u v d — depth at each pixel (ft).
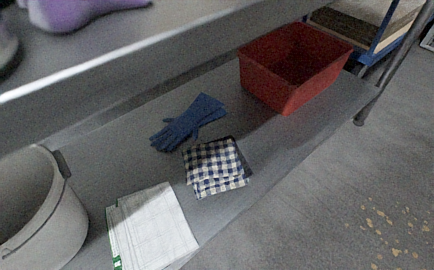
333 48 3.399
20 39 0.555
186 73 5.058
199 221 2.273
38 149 1.873
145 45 0.552
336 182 3.436
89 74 0.505
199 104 3.216
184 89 3.484
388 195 3.307
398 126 4.112
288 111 3.051
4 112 0.443
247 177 2.535
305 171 3.553
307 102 3.308
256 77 3.121
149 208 2.287
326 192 3.339
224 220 2.278
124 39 0.553
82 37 0.560
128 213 2.256
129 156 2.743
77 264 2.037
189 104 3.285
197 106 3.190
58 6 0.540
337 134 4.001
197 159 2.576
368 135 3.986
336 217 3.115
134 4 0.642
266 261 2.788
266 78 2.973
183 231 2.146
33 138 0.506
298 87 2.685
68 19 0.552
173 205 2.288
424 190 3.353
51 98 0.483
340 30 4.539
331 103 3.295
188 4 0.672
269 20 0.786
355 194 3.318
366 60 4.176
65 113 0.520
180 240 2.102
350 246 2.890
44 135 0.518
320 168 3.585
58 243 1.814
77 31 0.578
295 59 3.939
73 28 0.563
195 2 0.680
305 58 3.818
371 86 3.525
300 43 3.768
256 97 3.373
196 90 3.469
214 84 3.554
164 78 0.643
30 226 1.475
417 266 2.750
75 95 0.511
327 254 2.834
